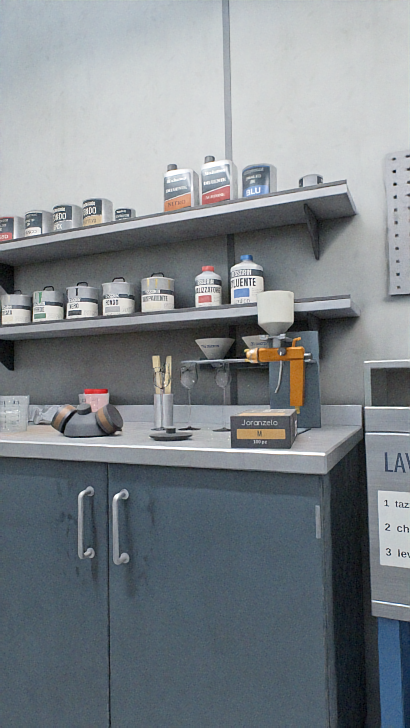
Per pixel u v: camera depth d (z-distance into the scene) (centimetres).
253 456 95.9
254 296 147.5
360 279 148.9
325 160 154.5
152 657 106.1
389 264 145.7
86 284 190.1
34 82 204.6
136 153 183.0
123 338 182.4
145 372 178.1
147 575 107.3
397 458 93.7
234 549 99.5
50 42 201.9
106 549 111.9
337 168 152.9
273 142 161.6
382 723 94.1
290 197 138.0
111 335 184.6
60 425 128.5
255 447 98.5
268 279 160.6
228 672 99.0
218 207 146.9
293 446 100.8
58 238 171.0
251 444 98.7
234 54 168.4
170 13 179.3
